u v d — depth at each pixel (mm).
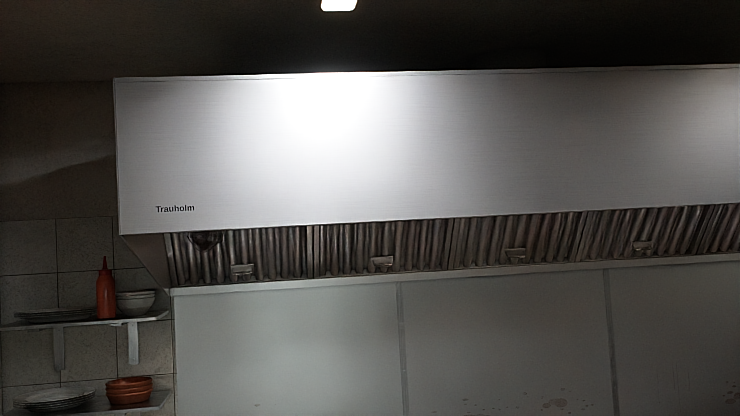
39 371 2710
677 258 2935
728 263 3119
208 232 2575
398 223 2679
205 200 1873
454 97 1984
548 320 2992
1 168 2739
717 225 2953
